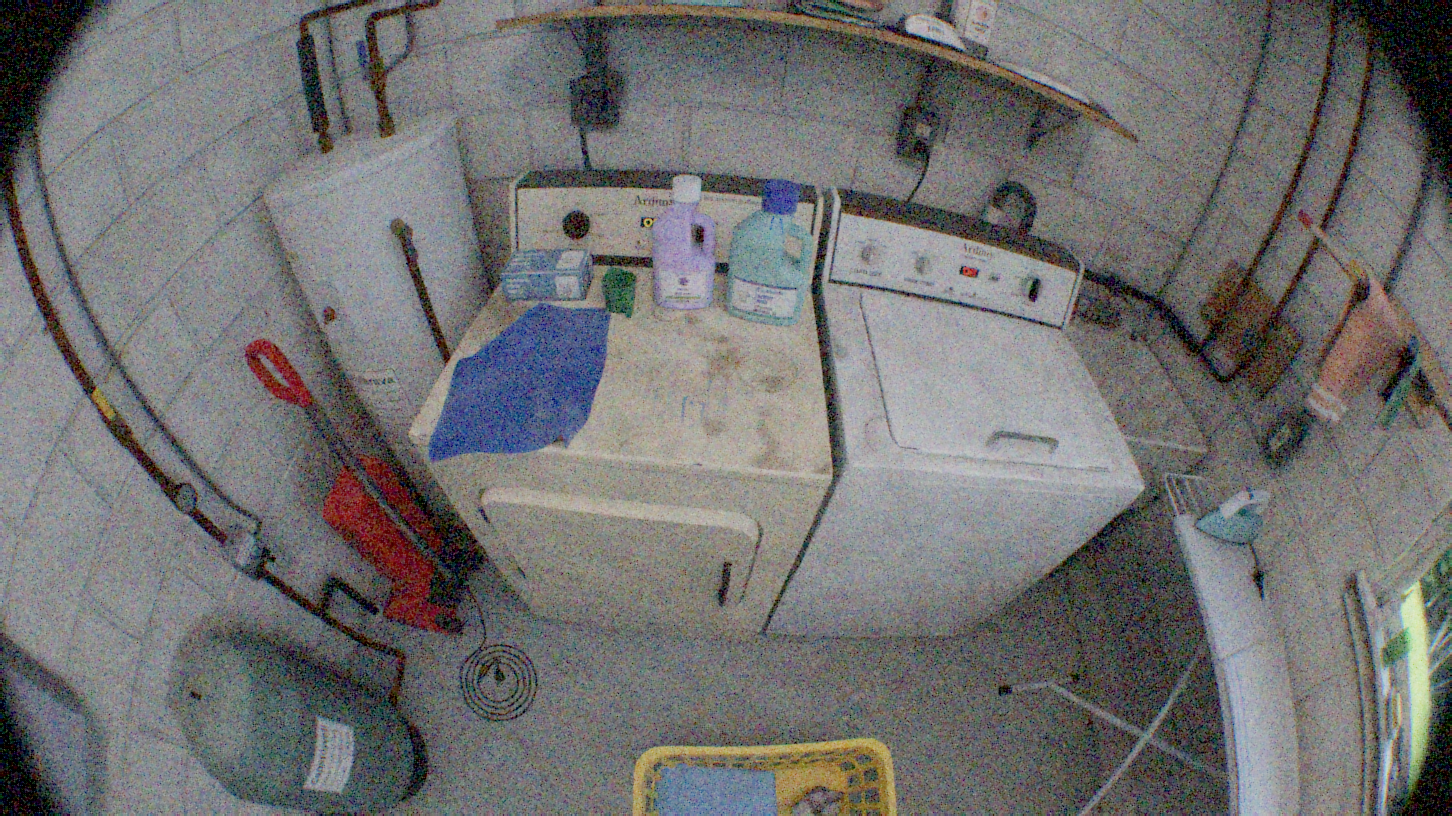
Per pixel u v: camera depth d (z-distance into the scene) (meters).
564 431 0.668
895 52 0.794
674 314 0.905
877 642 1.425
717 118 0.961
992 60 0.754
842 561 0.973
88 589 0.245
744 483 0.719
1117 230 1.010
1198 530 0.707
